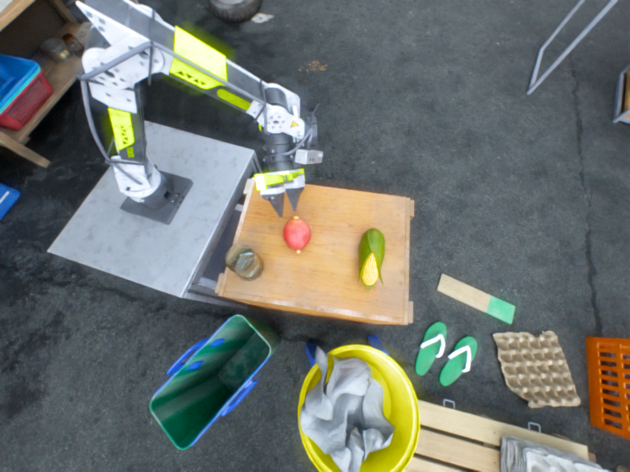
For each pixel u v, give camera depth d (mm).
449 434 998
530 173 1445
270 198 542
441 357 1097
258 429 999
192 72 354
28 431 993
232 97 402
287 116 456
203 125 1558
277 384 1056
